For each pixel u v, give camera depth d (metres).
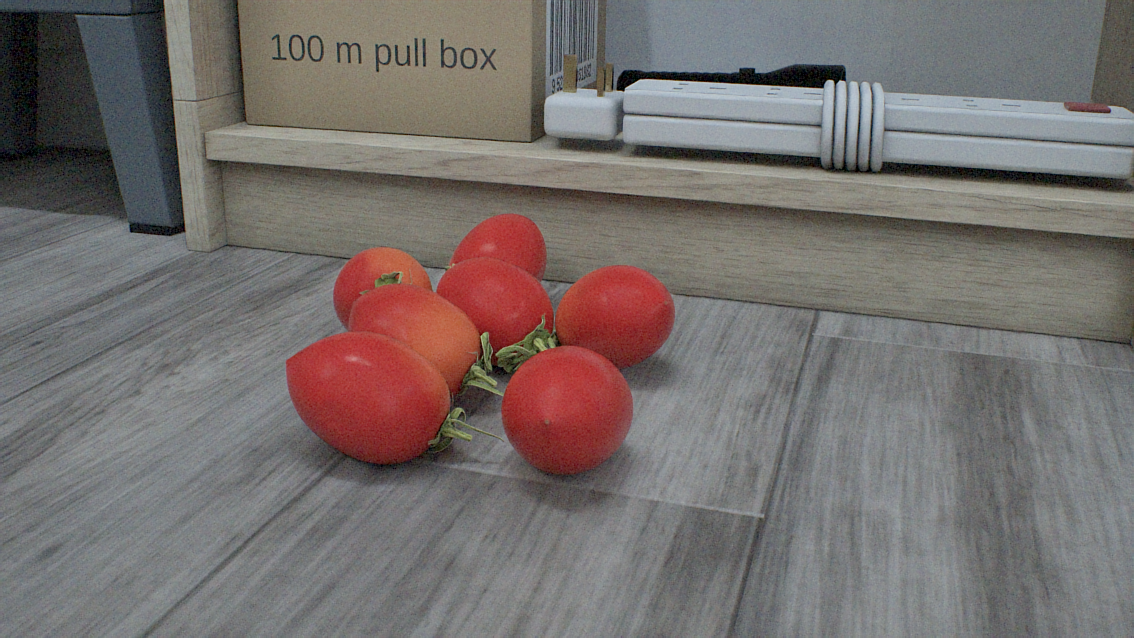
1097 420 0.488
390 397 0.409
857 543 0.384
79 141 1.044
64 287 0.641
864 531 0.392
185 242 0.739
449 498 0.410
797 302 0.631
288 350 0.551
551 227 0.661
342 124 0.702
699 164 0.621
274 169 0.705
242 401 0.490
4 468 0.424
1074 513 0.407
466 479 0.424
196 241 0.716
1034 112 0.576
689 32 0.855
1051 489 0.425
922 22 0.803
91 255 0.706
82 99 1.028
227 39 0.707
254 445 0.448
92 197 0.859
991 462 0.446
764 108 0.606
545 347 0.517
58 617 0.332
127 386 0.504
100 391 0.497
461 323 0.477
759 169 0.611
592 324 0.503
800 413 0.490
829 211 0.594
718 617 0.341
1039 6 0.776
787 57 0.839
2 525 0.383
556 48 0.706
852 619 0.341
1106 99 0.725
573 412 0.390
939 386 0.523
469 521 0.394
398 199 0.685
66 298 0.622
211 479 0.420
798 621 0.339
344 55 0.686
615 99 0.642
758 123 0.611
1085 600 0.352
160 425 0.465
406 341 0.466
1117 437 0.471
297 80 0.700
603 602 0.347
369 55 0.682
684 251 0.642
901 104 0.592
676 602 0.348
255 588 0.350
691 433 0.468
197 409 0.481
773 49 0.840
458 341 0.471
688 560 0.372
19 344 0.552
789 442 0.461
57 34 1.025
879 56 0.819
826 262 0.619
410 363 0.419
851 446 0.459
